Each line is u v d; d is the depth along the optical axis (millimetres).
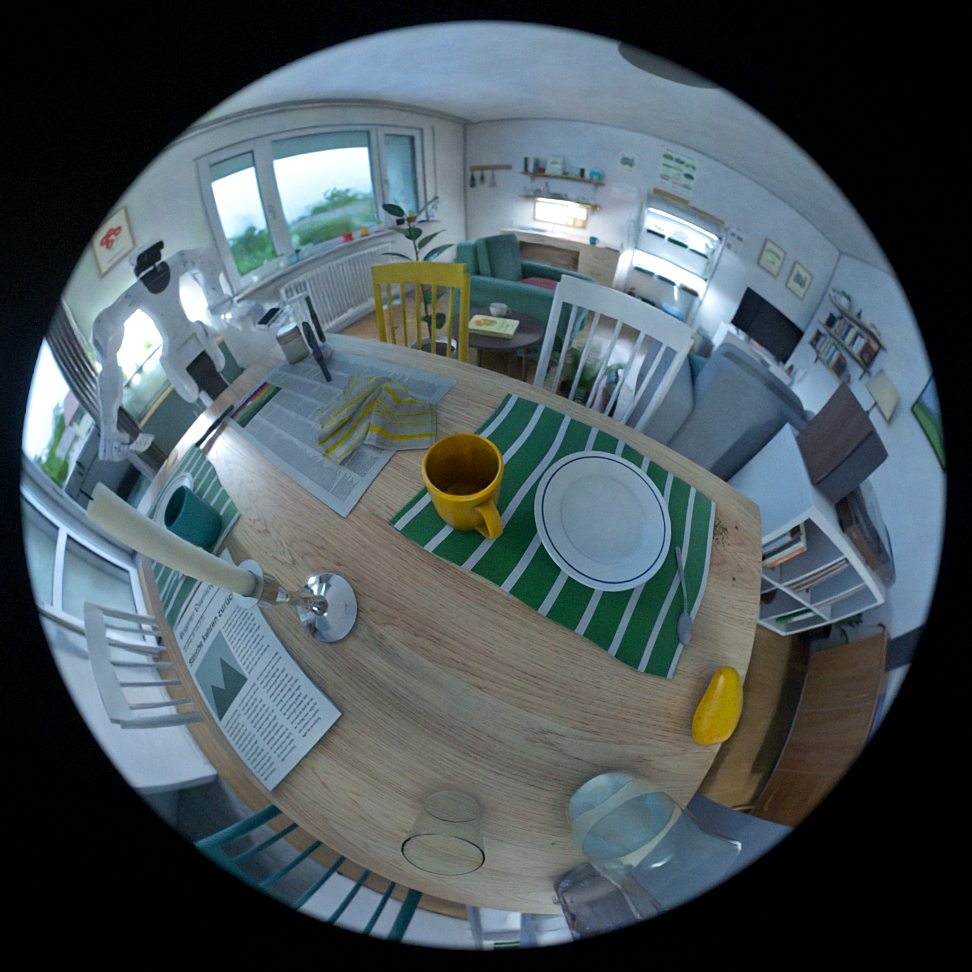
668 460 386
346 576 290
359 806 128
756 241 873
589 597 280
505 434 402
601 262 1915
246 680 193
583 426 413
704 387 673
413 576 295
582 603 276
